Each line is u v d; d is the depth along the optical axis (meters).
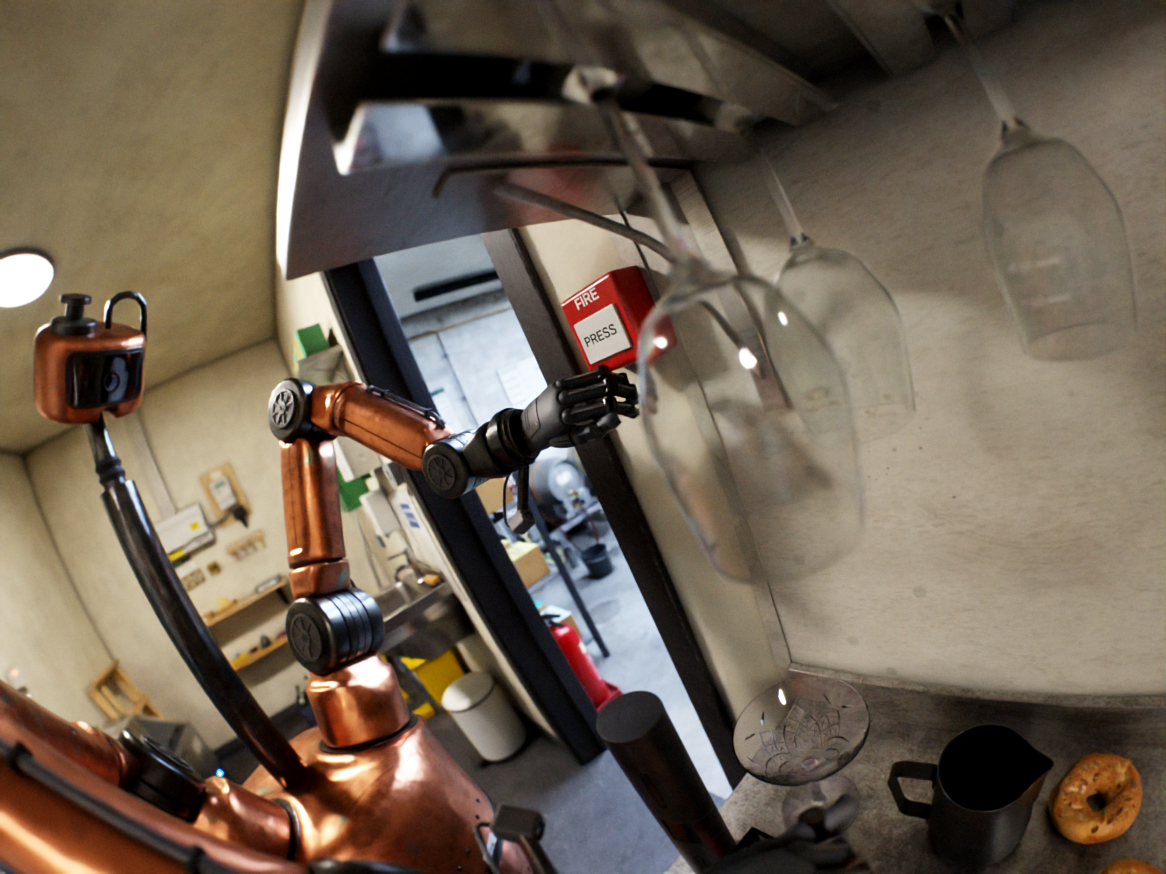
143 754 0.240
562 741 1.493
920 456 0.293
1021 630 0.258
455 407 3.715
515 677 1.558
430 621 1.521
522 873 0.464
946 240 0.221
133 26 0.440
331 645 0.495
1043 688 0.247
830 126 0.240
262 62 0.811
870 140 0.226
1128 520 0.174
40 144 0.489
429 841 0.378
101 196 0.815
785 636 0.474
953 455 0.272
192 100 0.772
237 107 0.911
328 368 1.513
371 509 1.704
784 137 0.267
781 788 0.370
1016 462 0.235
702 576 0.546
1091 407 0.182
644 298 0.413
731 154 0.267
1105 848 0.115
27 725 0.113
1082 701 0.209
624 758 0.263
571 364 0.541
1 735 0.057
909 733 0.349
